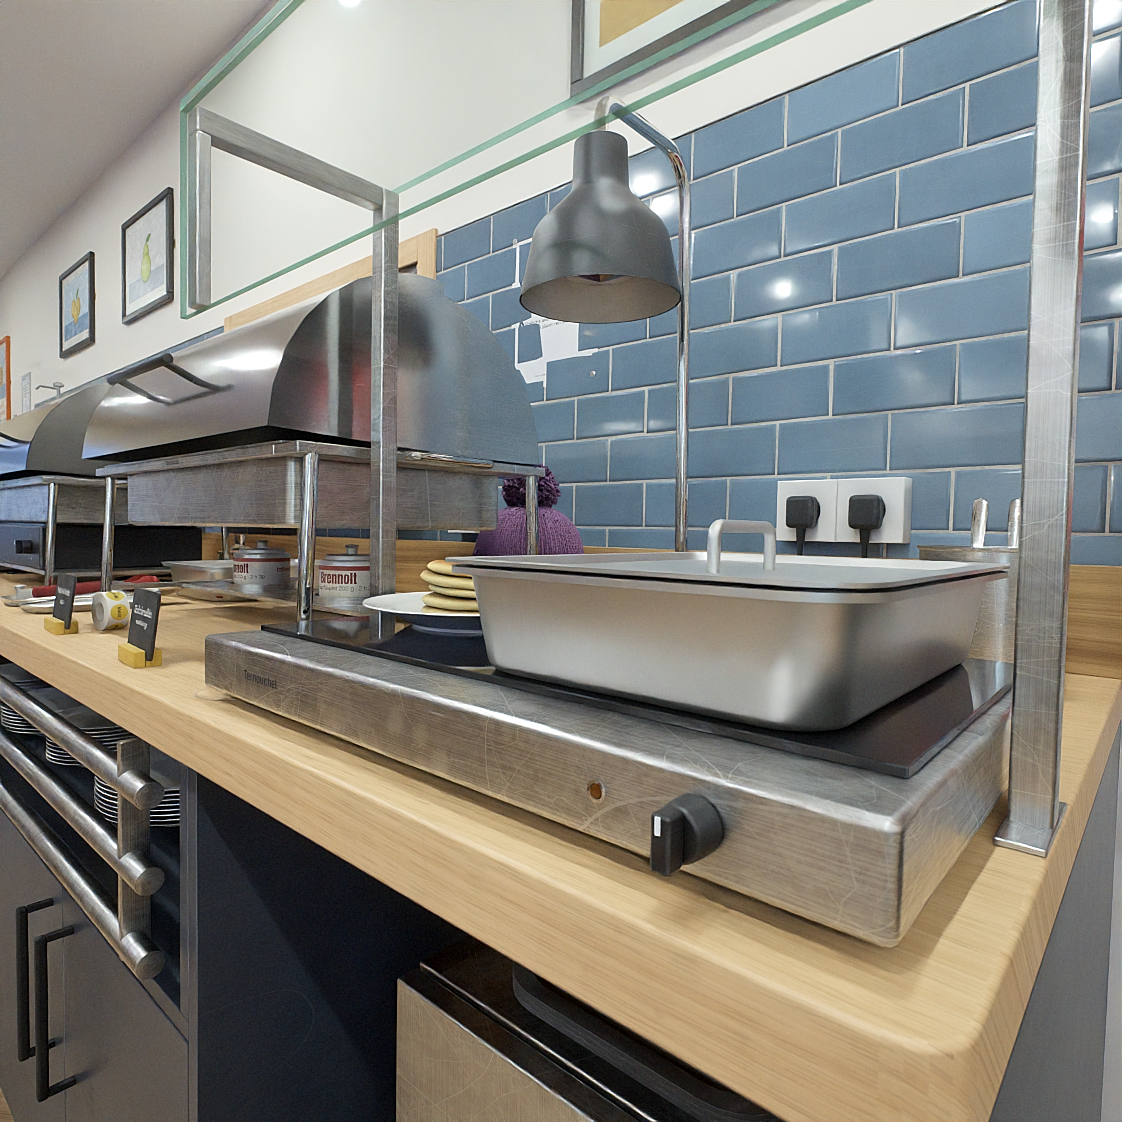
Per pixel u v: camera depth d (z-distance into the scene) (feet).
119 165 9.295
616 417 3.919
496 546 3.538
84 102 8.122
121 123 8.540
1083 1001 1.683
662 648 1.120
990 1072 0.746
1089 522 2.523
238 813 2.053
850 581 0.924
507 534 3.532
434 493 2.933
